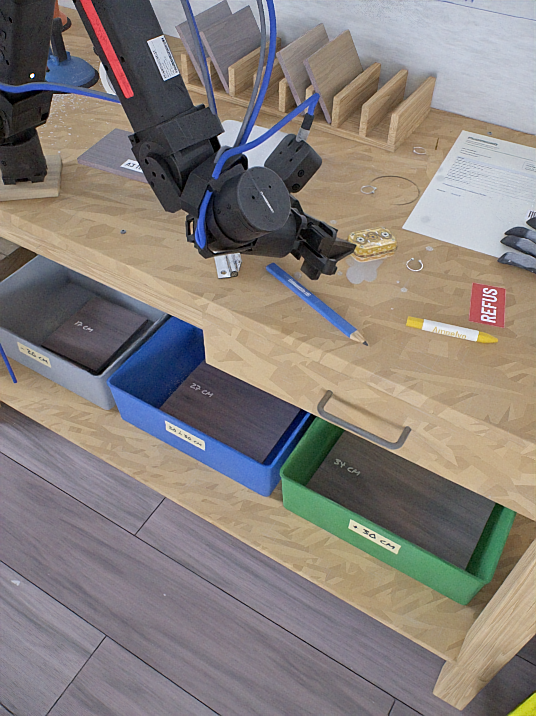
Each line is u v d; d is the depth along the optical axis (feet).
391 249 2.568
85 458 5.157
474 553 3.947
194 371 4.843
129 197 2.860
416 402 2.150
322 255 2.222
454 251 2.632
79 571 4.519
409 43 3.340
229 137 3.068
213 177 1.951
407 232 2.715
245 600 4.397
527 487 2.205
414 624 3.663
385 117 3.318
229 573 4.526
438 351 2.247
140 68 1.869
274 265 2.517
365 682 4.055
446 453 2.319
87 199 2.844
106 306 5.270
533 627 2.868
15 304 5.161
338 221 2.761
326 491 4.193
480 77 3.262
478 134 3.289
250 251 2.203
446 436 2.258
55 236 2.685
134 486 4.989
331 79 3.235
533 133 3.302
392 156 3.132
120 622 4.284
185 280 2.484
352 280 2.496
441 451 2.327
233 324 2.418
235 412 4.585
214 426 4.498
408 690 4.027
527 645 4.224
